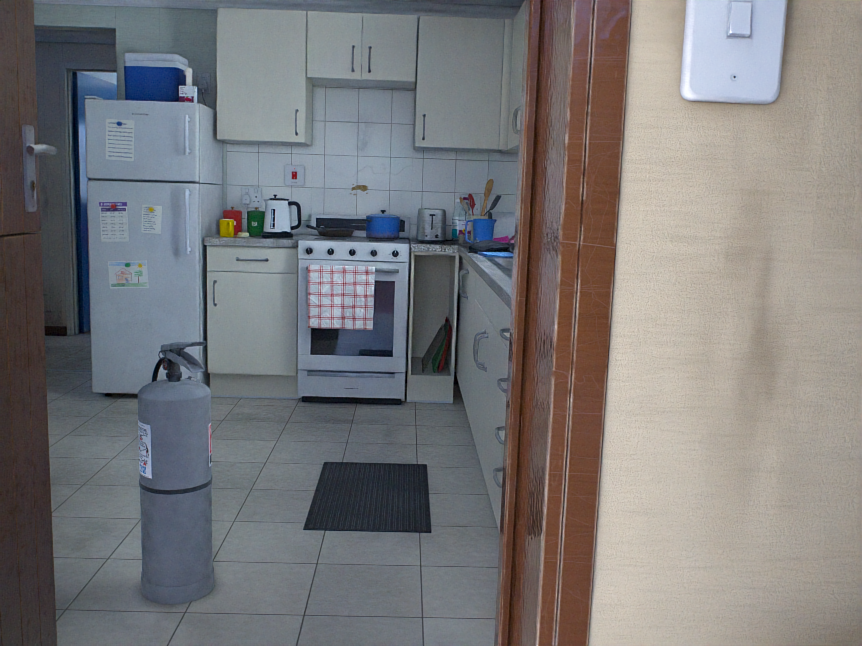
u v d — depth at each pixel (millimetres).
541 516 694
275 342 4615
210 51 4924
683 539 692
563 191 642
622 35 625
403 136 5024
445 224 4734
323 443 3905
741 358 670
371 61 4639
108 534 2790
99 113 4320
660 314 663
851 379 675
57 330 6455
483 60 4655
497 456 2645
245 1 4847
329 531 2884
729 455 682
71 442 3780
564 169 640
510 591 854
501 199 5098
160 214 4408
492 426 2817
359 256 4488
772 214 653
